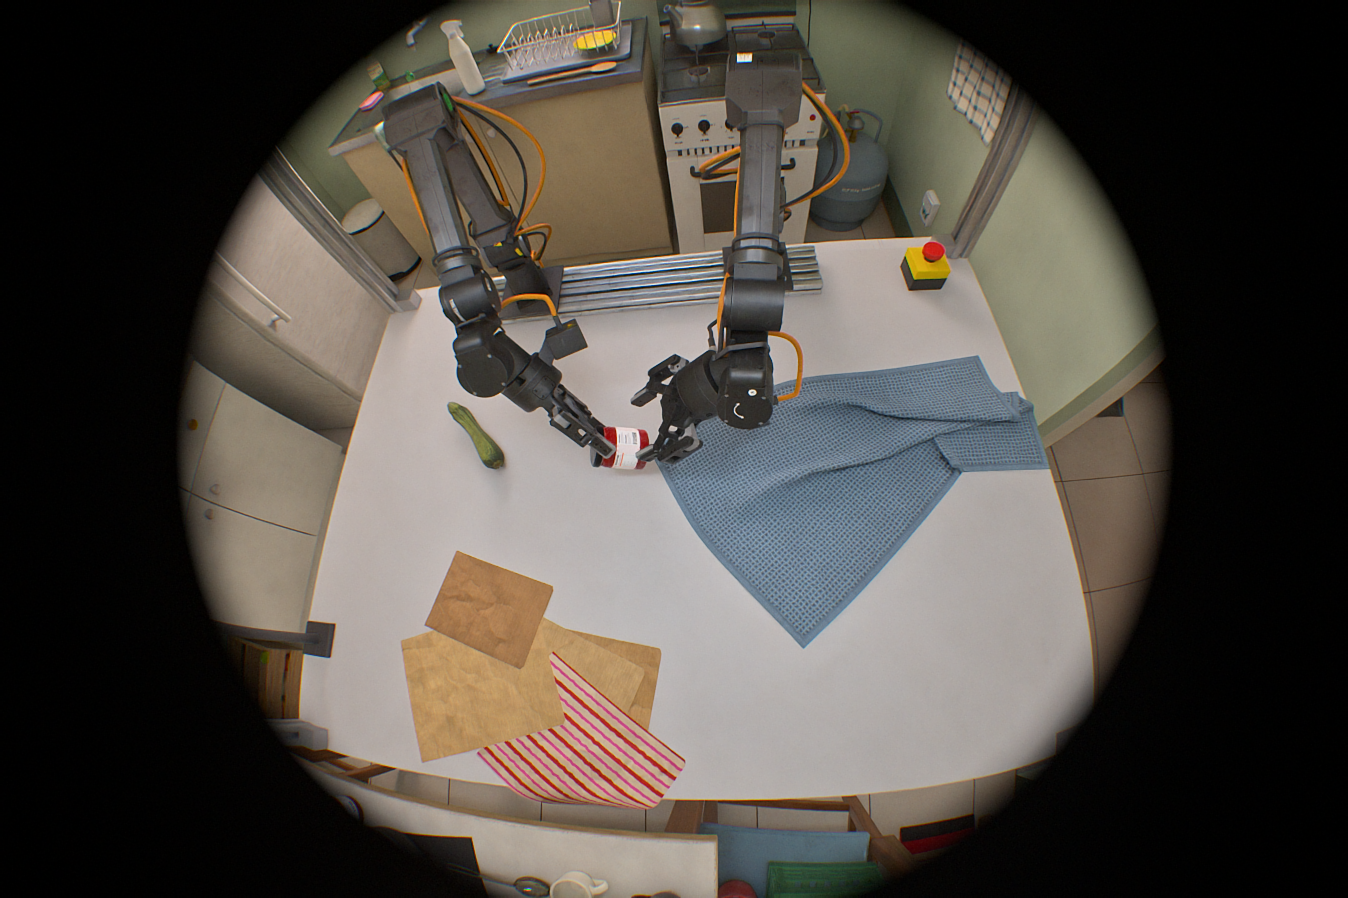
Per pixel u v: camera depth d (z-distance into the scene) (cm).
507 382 50.5
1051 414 102.5
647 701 58.8
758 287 40.7
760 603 62.3
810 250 84.8
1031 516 62.0
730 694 58.1
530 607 65.8
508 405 81.9
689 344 82.4
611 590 65.8
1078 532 131.5
